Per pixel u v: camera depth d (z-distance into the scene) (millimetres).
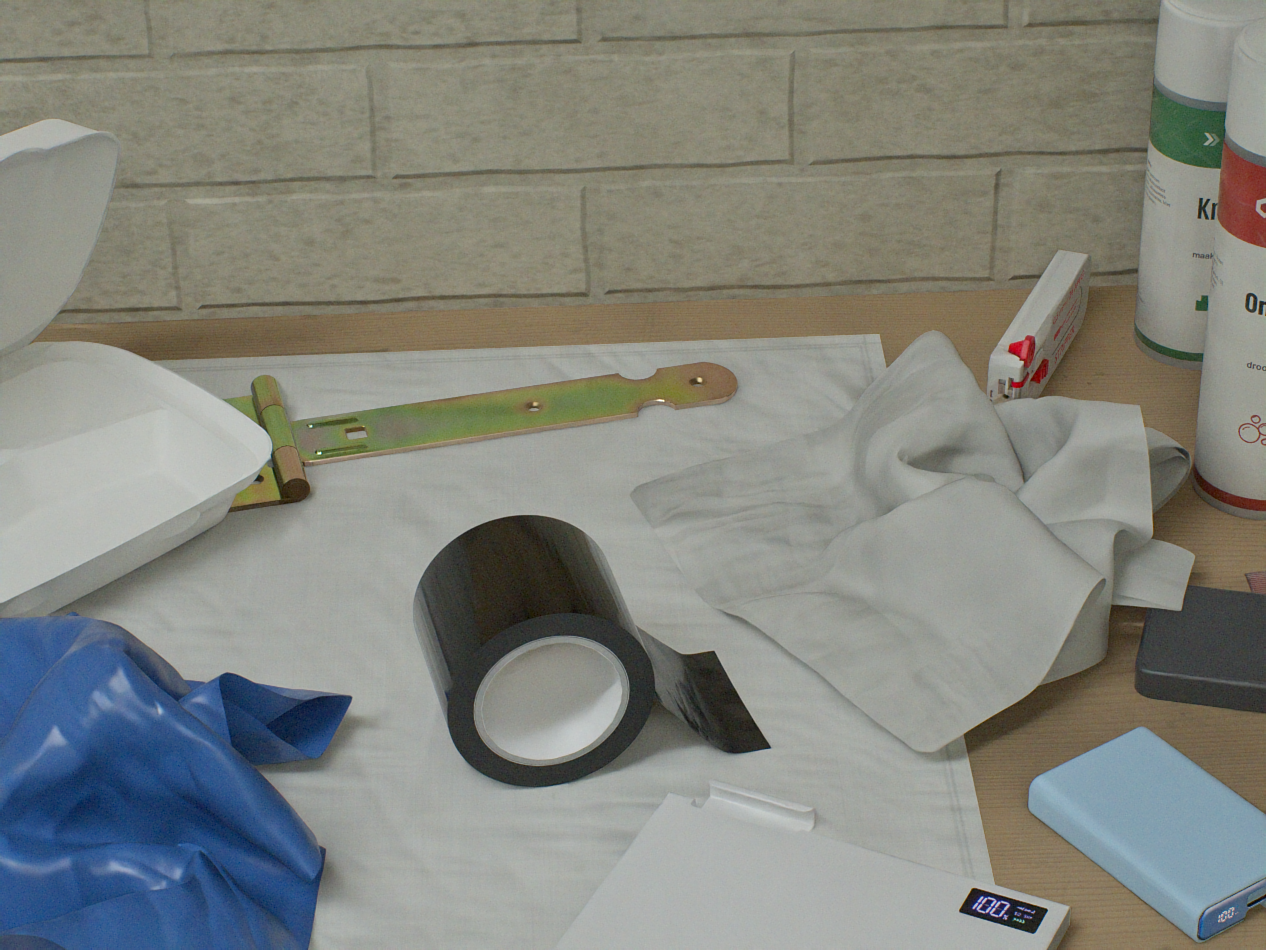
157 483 1630
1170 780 1397
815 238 1768
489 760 1414
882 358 1725
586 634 1391
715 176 1744
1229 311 1547
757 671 1498
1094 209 1765
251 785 1335
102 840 1360
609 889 1353
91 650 1343
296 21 1684
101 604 1550
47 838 1347
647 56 1704
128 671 1332
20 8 1674
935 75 1717
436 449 1658
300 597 1553
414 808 1420
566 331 1756
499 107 1716
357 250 1759
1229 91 1508
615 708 1419
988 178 1752
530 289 1777
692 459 1647
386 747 1456
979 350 1732
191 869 1321
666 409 1686
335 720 1449
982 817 1410
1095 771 1403
